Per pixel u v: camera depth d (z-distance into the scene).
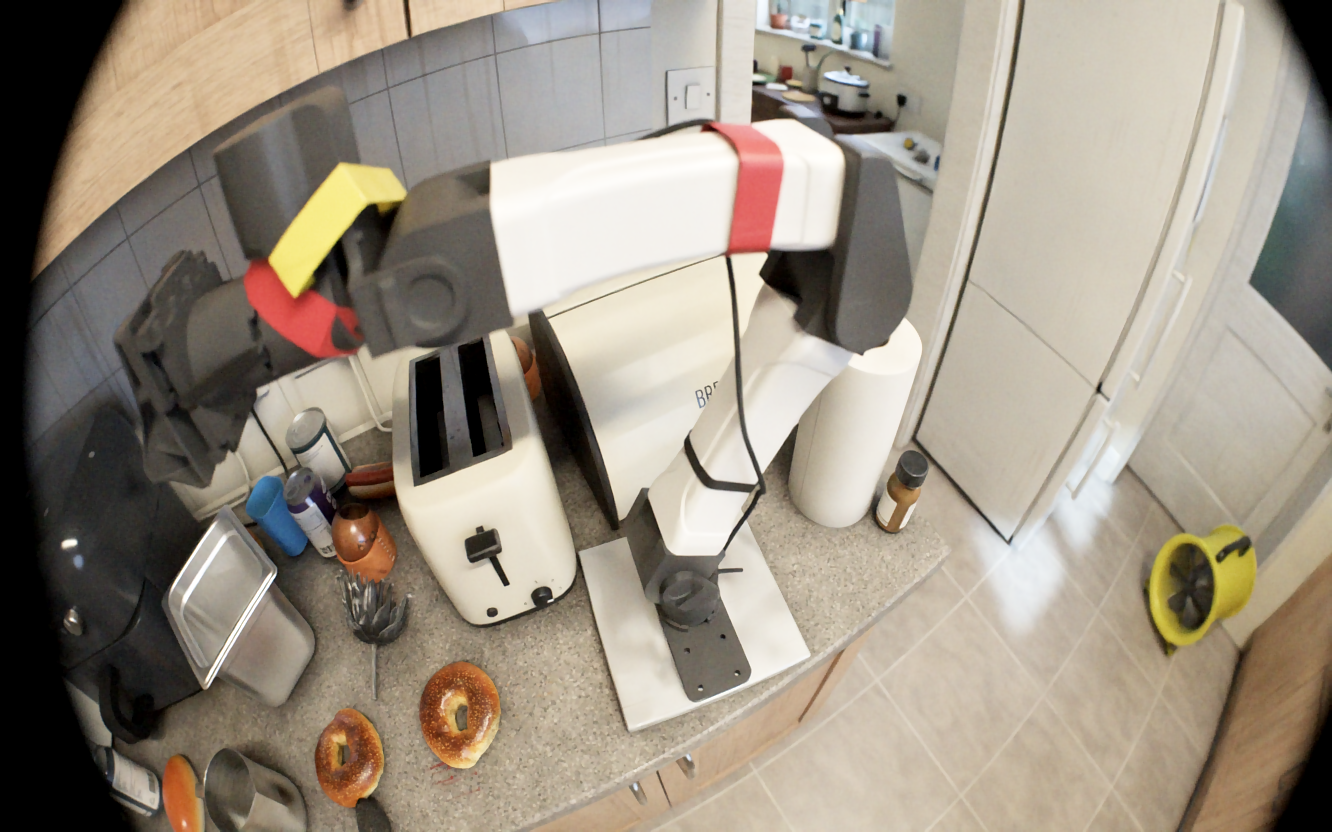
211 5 0.147
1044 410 1.323
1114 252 0.956
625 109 0.679
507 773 0.412
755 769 1.176
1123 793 0.924
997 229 1.290
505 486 0.424
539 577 0.501
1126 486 1.764
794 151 0.241
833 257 0.297
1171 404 1.545
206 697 0.372
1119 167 0.856
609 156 0.228
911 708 1.265
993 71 1.025
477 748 0.411
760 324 0.348
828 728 1.247
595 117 0.663
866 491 0.583
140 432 0.429
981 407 1.566
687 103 0.719
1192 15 0.494
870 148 0.240
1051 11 0.832
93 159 0.124
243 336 0.170
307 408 0.635
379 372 0.688
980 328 1.475
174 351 0.145
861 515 0.620
